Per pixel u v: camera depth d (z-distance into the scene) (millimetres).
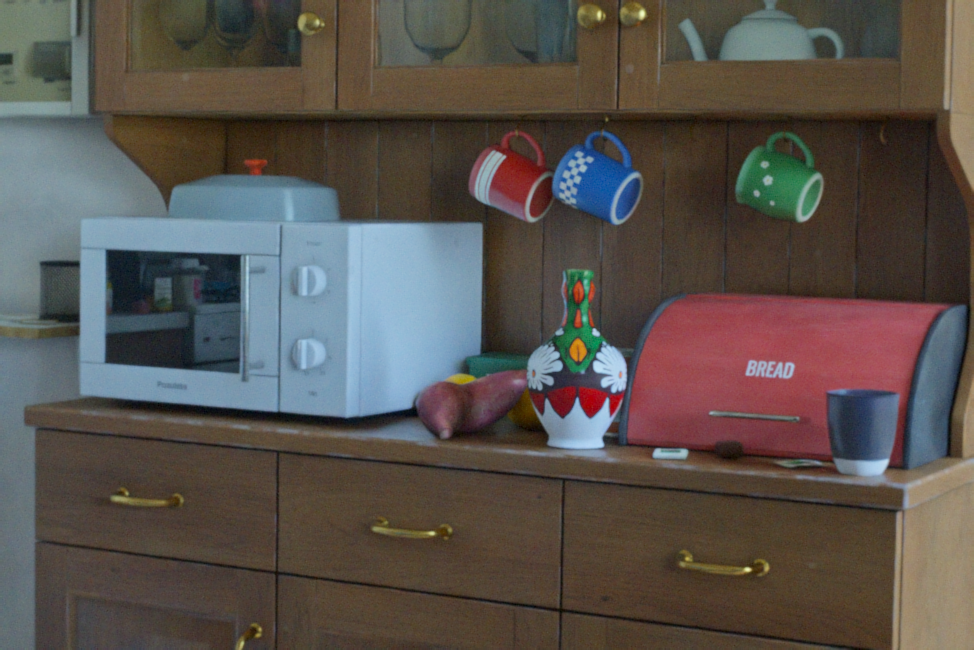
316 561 2685
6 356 3531
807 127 2773
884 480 2307
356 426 2730
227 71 2874
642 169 2897
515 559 2538
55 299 3470
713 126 2840
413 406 2846
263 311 2759
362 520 2646
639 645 2460
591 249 2943
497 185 2741
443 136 3054
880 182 2727
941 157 2684
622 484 2469
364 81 2763
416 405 2633
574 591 2499
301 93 2815
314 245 2713
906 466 2394
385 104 2749
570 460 2481
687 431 2535
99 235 2892
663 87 2548
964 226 2674
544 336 2988
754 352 2532
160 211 3350
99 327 2901
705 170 2850
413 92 2726
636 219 2906
